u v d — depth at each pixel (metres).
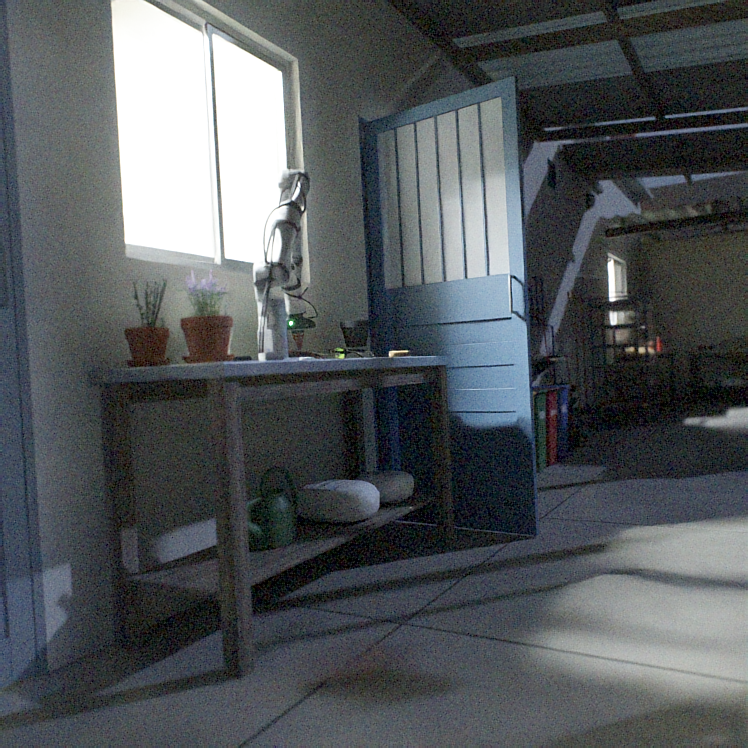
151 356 2.000
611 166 7.001
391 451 3.441
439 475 2.938
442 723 1.498
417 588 2.412
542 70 4.868
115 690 1.741
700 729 1.421
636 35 3.828
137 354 1.997
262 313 2.121
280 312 2.198
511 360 3.042
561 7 3.921
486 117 3.065
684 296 10.809
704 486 3.946
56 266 1.934
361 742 1.439
